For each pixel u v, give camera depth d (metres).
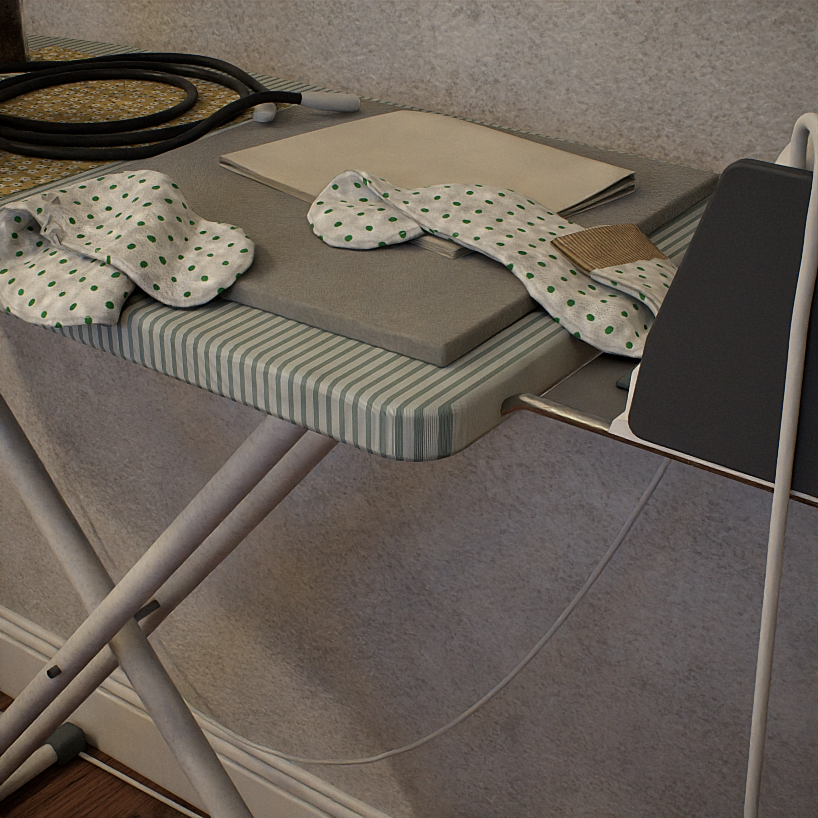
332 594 1.370
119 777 1.681
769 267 0.520
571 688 1.223
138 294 0.720
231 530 1.101
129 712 1.655
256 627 1.465
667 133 0.965
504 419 0.660
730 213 0.521
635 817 1.237
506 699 1.278
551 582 1.190
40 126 0.951
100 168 0.893
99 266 0.710
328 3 1.097
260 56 1.161
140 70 1.070
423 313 0.672
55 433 1.551
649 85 0.959
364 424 0.628
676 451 0.577
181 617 1.540
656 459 1.076
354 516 1.307
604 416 0.637
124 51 1.152
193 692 1.583
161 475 1.463
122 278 0.701
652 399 0.573
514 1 0.997
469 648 1.282
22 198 0.844
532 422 1.135
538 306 0.709
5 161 0.903
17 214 0.739
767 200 0.510
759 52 0.904
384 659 1.360
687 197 0.823
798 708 1.085
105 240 0.716
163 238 0.717
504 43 1.015
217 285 0.700
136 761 1.689
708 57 0.926
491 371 0.646
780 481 0.545
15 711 1.195
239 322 0.690
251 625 1.469
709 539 1.074
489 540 1.215
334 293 0.692
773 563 0.563
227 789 1.168
